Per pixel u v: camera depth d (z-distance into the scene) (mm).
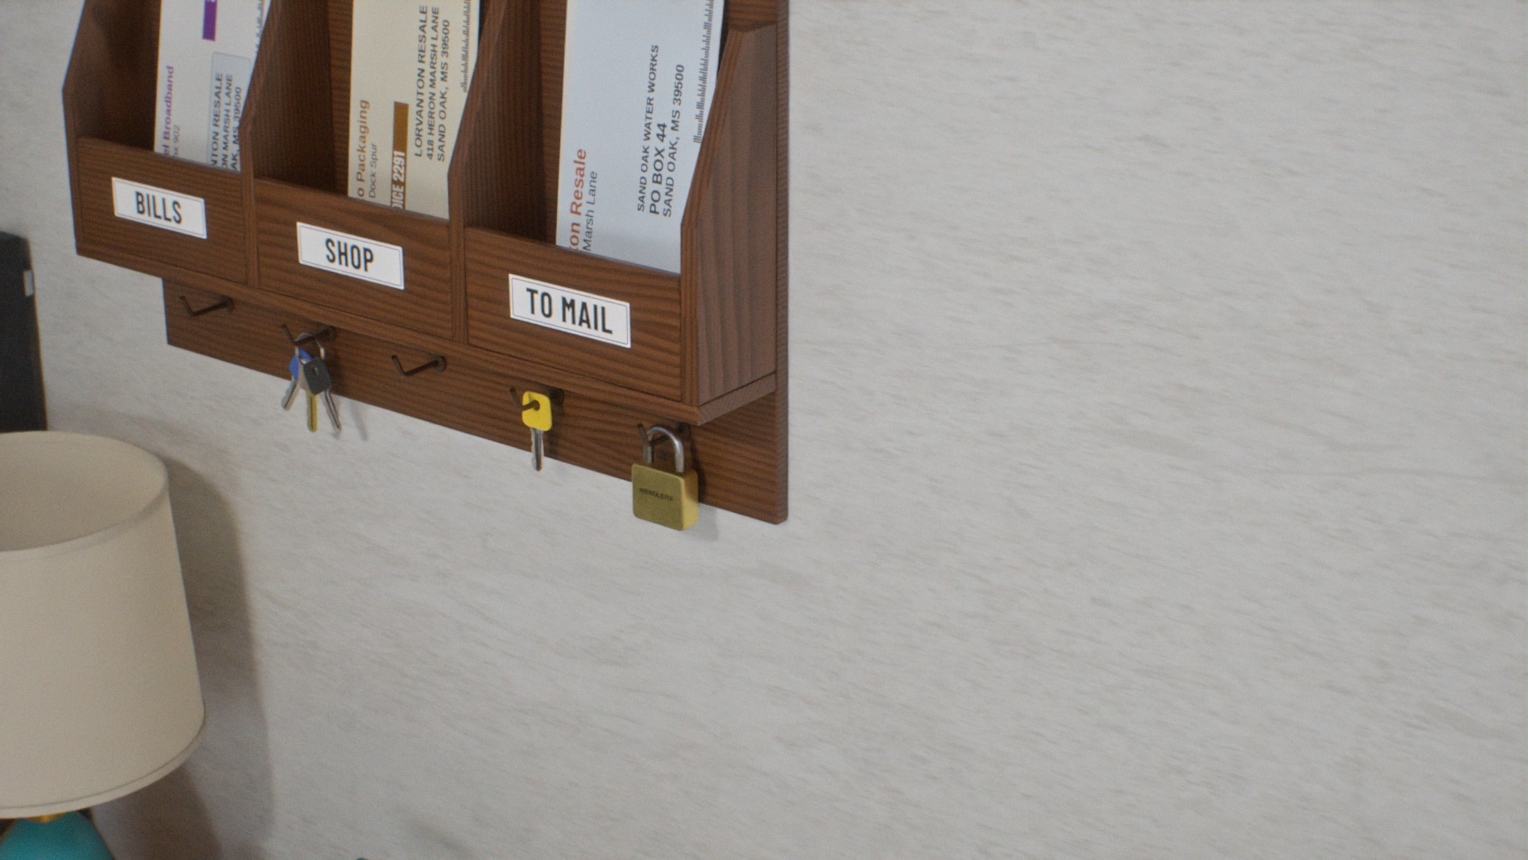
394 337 1629
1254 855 1457
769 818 1677
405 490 1794
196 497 1938
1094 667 1486
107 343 1949
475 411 1712
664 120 1518
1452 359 1296
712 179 1457
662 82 1515
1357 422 1339
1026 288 1438
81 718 1753
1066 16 1372
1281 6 1295
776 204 1511
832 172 1495
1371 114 1283
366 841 1936
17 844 1874
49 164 1929
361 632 1867
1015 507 1487
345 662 1888
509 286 1555
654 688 1705
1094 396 1432
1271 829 1445
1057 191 1407
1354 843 1414
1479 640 1332
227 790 2023
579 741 1763
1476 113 1249
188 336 1869
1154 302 1391
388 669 1861
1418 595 1346
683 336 1484
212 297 1840
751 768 1673
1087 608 1477
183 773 2053
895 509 1540
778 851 1680
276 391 1846
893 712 1587
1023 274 1437
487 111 1559
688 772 1709
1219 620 1426
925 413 1505
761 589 1622
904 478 1529
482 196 1572
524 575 1747
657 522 1606
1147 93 1356
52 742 1748
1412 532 1338
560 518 1711
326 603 1882
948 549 1525
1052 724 1516
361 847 1942
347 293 1643
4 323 1960
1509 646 1323
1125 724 1485
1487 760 1350
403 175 1660
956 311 1471
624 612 1701
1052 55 1384
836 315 1524
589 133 1553
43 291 1979
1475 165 1258
